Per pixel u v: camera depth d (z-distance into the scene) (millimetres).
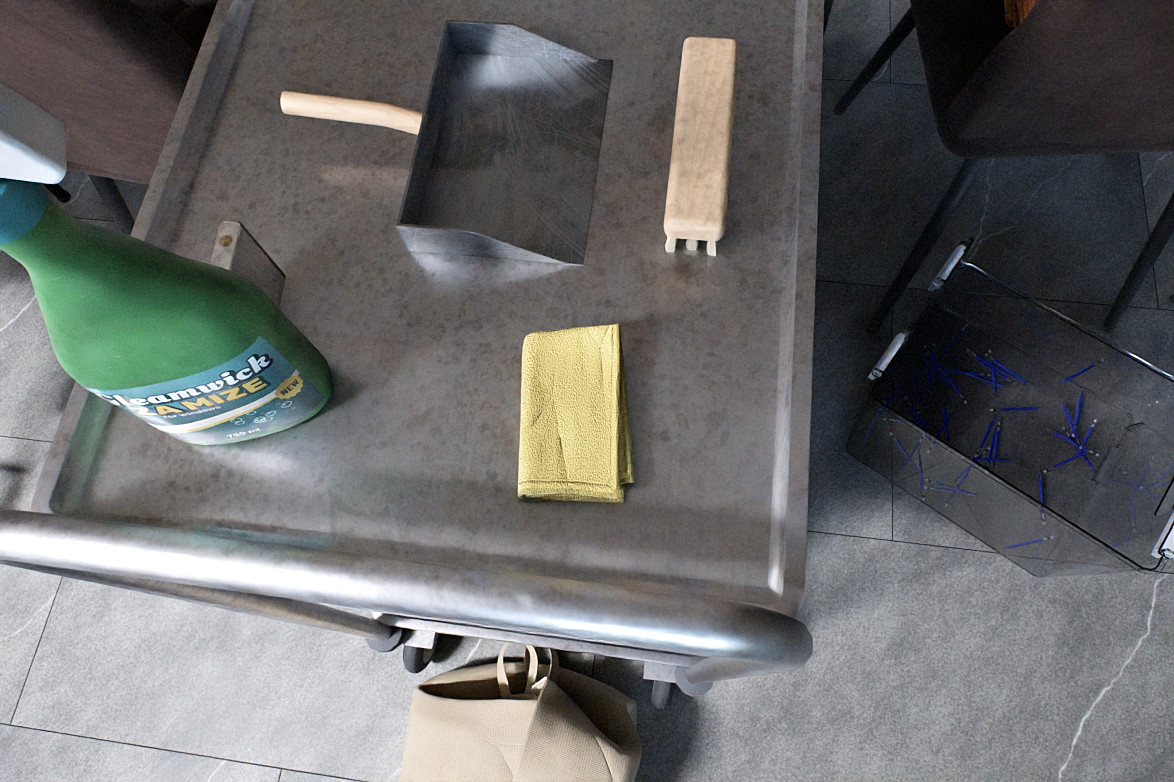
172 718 1212
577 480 446
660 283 505
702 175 484
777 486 453
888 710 1145
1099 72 809
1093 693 1134
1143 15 725
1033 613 1177
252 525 468
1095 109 872
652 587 438
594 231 522
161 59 751
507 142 551
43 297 335
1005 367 1301
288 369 433
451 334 503
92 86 792
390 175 549
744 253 509
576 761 989
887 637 1180
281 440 486
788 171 528
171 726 1208
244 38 603
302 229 539
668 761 1142
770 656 353
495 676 1165
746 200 522
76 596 1289
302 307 517
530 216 528
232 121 576
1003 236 1400
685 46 523
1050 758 1109
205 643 1248
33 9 674
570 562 447
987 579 1199
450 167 546
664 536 449
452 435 479
